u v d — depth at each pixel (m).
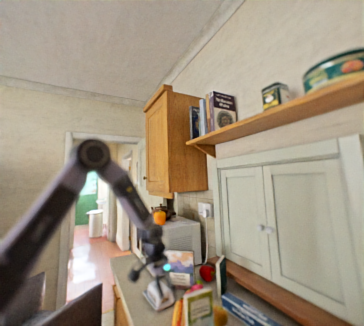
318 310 0.697
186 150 1.308
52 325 1.059
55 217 0.365
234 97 1.154
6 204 1.809
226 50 1.233
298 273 0.789
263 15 0.980
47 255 1.909
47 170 2.005
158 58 1.701
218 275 0.904
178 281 0.986
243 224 1.068
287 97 0.755
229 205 1.176
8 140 1.880
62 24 1.298
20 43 1.460
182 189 1.250
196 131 1.249
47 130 2.054
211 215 1.268
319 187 0.730
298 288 0.780
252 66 1.035
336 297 0.673
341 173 0.659
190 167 1.305
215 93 1.059
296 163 0.806
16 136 1.915
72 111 2.204
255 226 0.994
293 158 0.799
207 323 0.664
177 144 1.278
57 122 2.112
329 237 0.695
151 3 1.167
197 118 1.268
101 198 6.820
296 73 0.815
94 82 2.062
